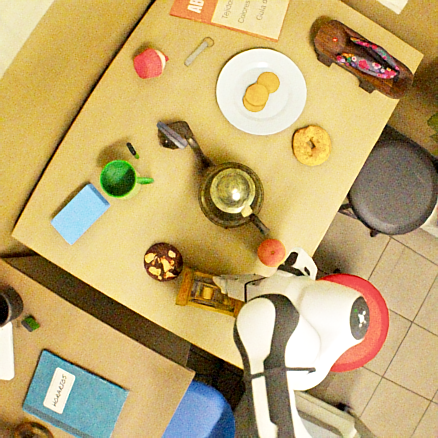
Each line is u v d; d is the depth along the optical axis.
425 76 1.440
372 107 1.224
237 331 0.707
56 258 1.068
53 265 1.338
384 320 1.539
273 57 1.157
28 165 0.994
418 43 1.291
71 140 1.074
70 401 1.054
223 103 1.131
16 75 0.742
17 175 0.963
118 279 1.099
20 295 1.048
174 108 1.125
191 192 1.134
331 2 1.203
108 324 1.104
